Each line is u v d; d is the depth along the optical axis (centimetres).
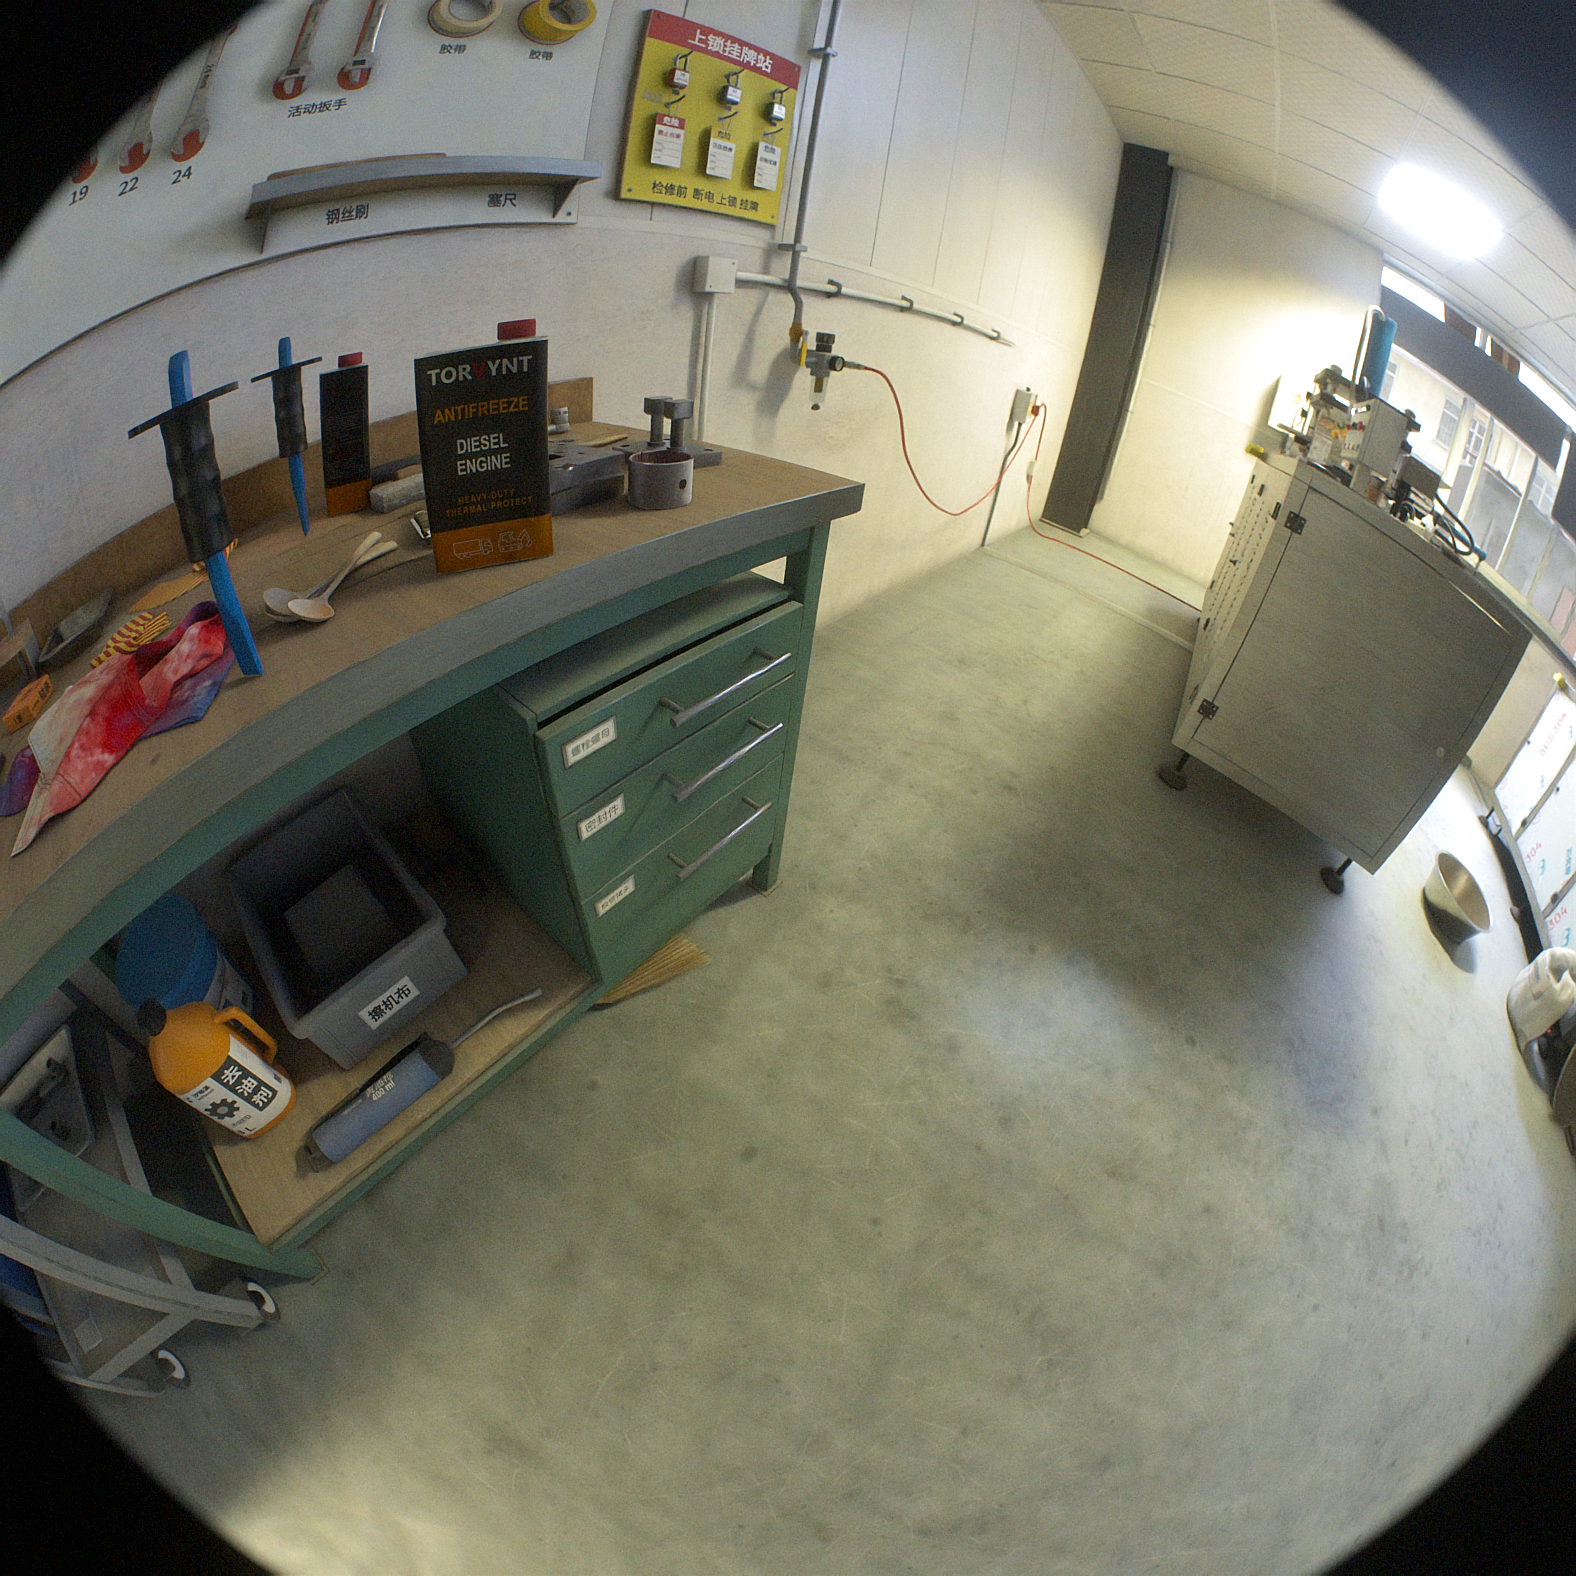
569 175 53.1
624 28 37.7
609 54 41.7
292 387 38.3
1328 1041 105.4
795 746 104.0
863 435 171.1
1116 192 207.0
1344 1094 93.5
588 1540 29.7
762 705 86.1
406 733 101.1
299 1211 49.6
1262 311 215.1
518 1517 30.1
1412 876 155.6
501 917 94.6
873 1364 61.4
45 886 15.2
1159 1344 59.0
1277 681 132.8
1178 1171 85.4
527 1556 23.5
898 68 75.9
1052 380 273.4
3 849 14.6
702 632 70.5
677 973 108.8
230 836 31.6
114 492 34.0
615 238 74.8
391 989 71.2
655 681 64.8
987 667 209.3
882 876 134.9
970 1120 94.8
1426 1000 112.4
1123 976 119.8
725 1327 64.8
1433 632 92.5
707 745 79.8
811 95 72.3
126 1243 23.7
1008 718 187.2
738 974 113.0
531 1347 56.2
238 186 20.4
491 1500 31.3
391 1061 70.1
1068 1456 44.6
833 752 164.3
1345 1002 114.0
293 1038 69.0
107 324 18.3
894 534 222.1
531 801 65.2
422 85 27.5
